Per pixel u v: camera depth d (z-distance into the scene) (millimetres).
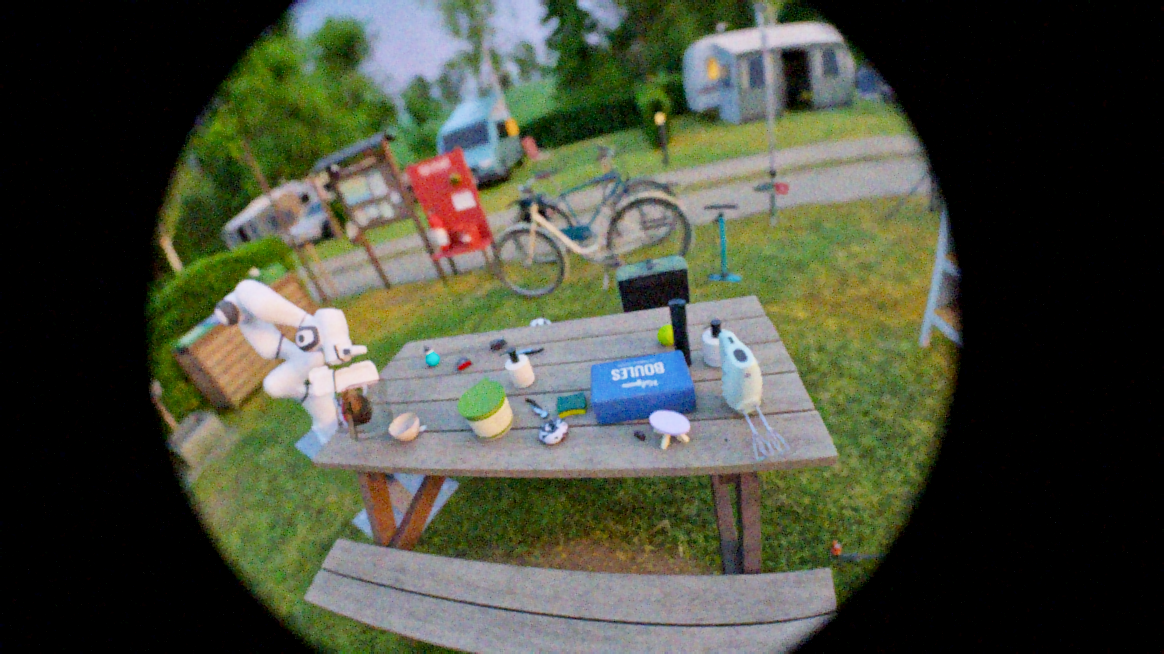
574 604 870
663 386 919
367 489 1172
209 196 29193
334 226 11280
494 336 1577
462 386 1324
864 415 1496
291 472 2268
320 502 1972
